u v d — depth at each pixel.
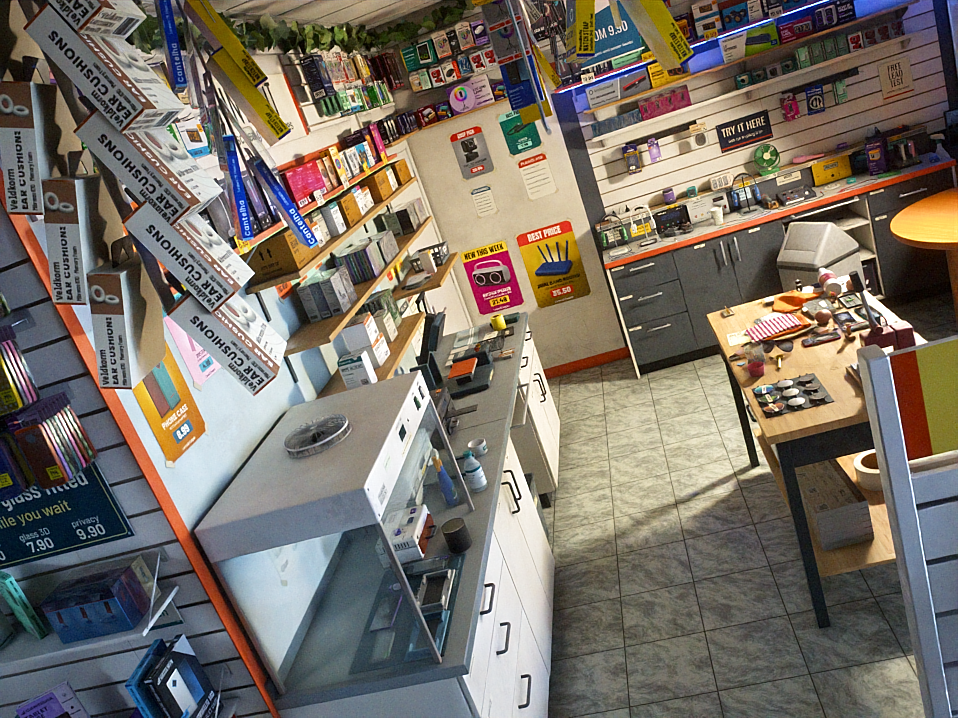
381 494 2.160
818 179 5.569
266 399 2.815
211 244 0.770
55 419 1.899
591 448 5.133
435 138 5.899
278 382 2.937
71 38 0.655
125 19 0.709
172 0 2.716
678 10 5.411
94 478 2.091
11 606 2.202
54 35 0.654
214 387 2.512
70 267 0.712
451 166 5.959
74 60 0.660
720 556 3.714
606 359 6.366
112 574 2.077
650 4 1.138
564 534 4.324
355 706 2.310
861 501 3.090
